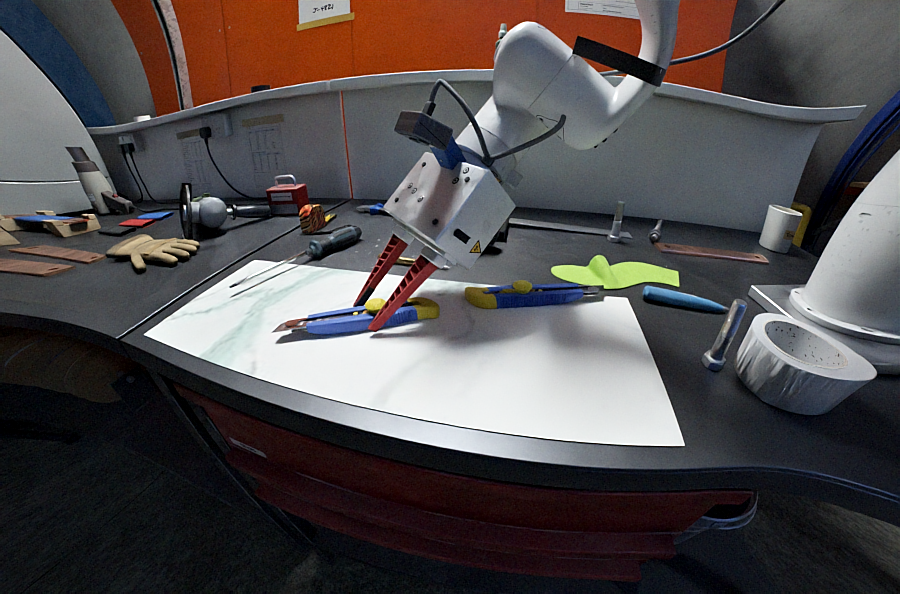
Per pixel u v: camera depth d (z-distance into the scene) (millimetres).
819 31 920
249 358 305
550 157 752
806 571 679
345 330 348
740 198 681
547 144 740
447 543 416
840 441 195
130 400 897
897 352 263
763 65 997
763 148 612
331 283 454
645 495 228
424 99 748
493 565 383
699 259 539
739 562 561
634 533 317
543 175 775
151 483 854
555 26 804
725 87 1081
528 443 231
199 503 821
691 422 233
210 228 699
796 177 615
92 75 1652
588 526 317
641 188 736
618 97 264
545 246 585
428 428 245
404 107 765
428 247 339
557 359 315
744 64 1016
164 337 321
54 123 852
